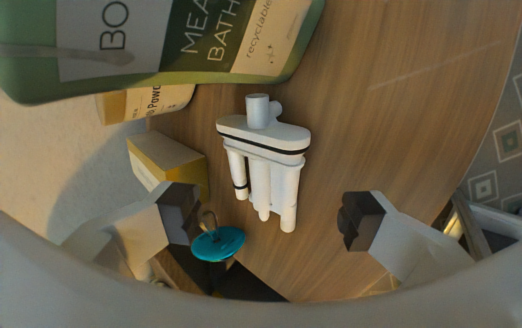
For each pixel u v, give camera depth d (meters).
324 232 0.109
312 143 0.098
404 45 0.057
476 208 0.397
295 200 0.105
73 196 0.202
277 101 0.103
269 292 0.663
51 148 0.157
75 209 0.209
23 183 0.130
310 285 0.130
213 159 0.158
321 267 0.118
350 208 0.063
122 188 0.276
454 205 0.469
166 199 0.055
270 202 0.118
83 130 0.191
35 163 0.141
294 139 0.080
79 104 0.174
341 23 0.069
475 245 0.270
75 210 0.209
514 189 0.348
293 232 0.125
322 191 0.102
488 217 0.360
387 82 0.066
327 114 0.088
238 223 0.164
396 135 0.070
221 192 0.166
